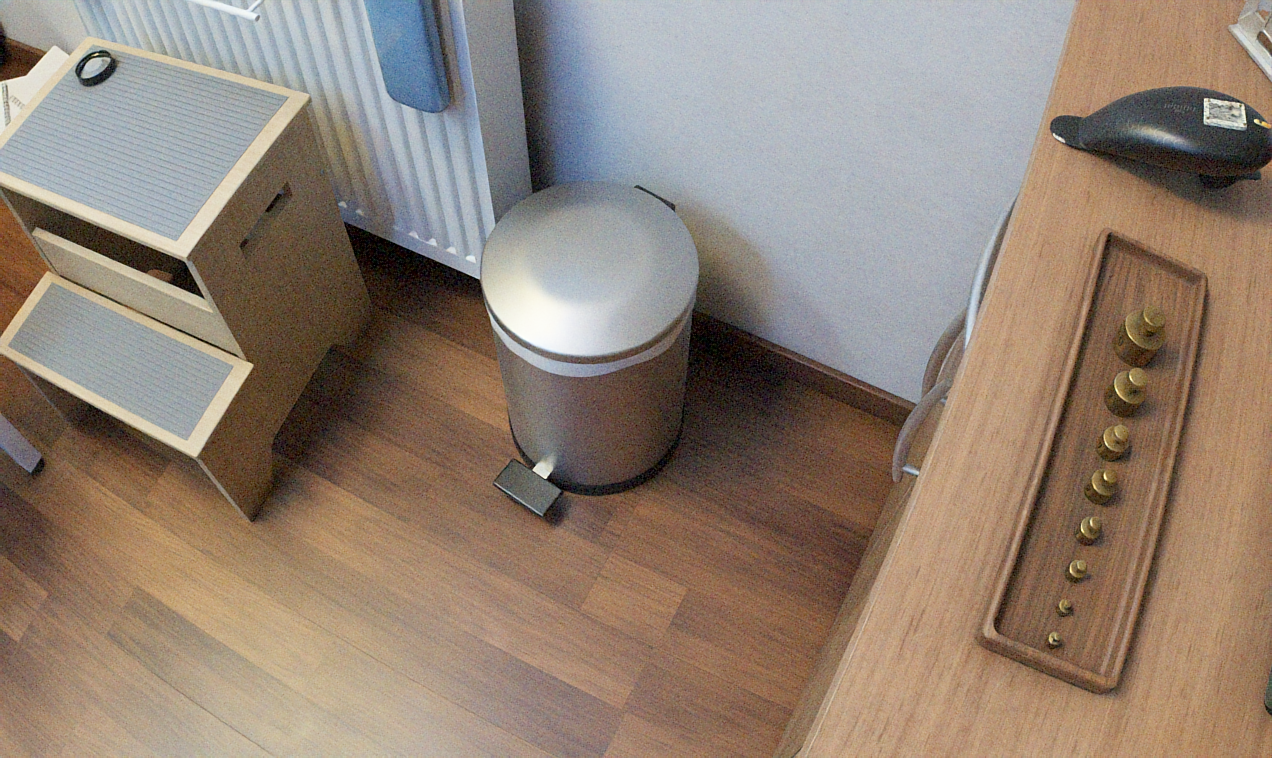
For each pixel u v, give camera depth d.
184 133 1.160
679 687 1.328
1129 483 0.495
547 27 1.210
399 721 1.295
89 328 1.312
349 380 1.560
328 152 1.422
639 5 1.113
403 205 1.434
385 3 1.019
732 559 1.422
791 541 1.436
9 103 1.748
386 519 1.445
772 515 1.456
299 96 1.190
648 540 1.435
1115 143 0.595
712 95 1.179
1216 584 0.470
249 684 1.312
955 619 0.464
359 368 1.571
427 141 1.282
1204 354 0.541
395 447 1.503
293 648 1.342
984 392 0.527
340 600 1.380
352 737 1.281
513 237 1.209
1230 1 0.720
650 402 1.287
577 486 1.446
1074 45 0.674
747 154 1.233
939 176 1.109
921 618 0.465
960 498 0.497
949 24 0.938
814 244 1.310
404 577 1.401
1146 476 0.497
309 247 1.347
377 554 1.417
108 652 1.322
